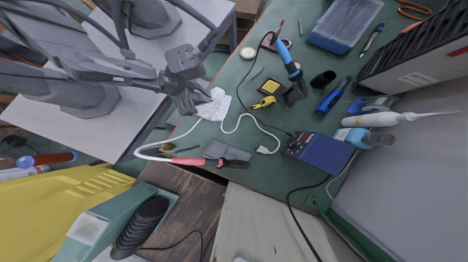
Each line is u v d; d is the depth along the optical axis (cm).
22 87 20.7
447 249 16.7
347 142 28.8
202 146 33.3
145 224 23.1
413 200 21.8
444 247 16.9
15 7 7.5
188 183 32.3
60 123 31.4
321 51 36.4
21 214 47.9
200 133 33.6
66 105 27.1
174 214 31.5
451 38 17.7
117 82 15.0
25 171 94.7
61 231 47.1
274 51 35.7
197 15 9.4
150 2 28.0
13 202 50.8
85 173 79.0
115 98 31.2
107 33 10.1
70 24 9.5
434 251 17.4
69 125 31.3
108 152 30.8
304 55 36.2
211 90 31.8
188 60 13.0
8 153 107.9
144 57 33.4
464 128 21.8
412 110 30.8
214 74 117.0
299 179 32.7
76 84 25.9
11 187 56.2
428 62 21.5
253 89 35.0
